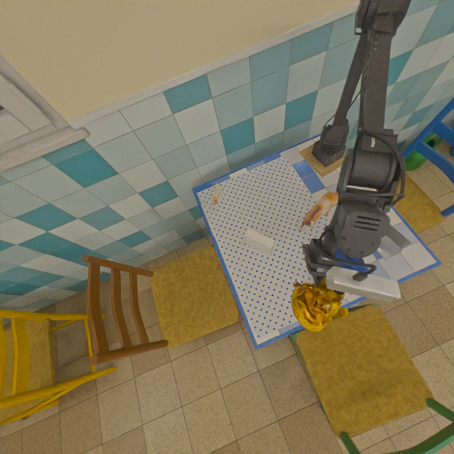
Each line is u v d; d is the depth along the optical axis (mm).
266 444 1211
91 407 1393
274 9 643
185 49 640
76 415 1387
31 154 706
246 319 785
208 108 825
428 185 1656
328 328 991
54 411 1412
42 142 705
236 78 770
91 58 578
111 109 694
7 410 1039
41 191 848
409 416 1178
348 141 1379
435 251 1473
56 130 713
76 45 547
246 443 1224
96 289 826
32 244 1071
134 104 713
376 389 891
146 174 978
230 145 1026
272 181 988
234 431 1251
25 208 884
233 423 1265
